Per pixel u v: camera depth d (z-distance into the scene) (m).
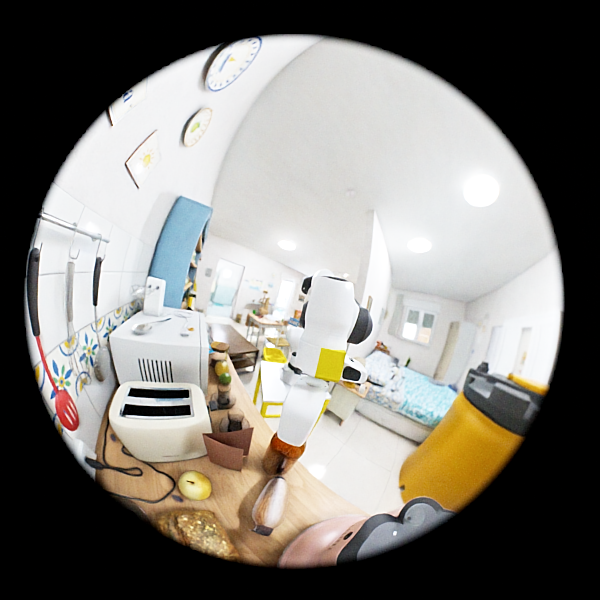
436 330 2.565
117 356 0.145
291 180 1.117
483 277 0.800
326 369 0.166
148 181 0.157
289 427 0.113
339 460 0.575
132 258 0.263
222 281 6.283
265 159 0.838
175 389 0.205
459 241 0.760
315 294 0.207
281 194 1.398
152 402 0.130
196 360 0.341
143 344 0.215
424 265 1.756
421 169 0.411
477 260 0.707
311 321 0.198
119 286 0.213
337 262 3.488
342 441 0.801
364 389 1.009
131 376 0.172
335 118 0.317
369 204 1.138
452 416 0.273
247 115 0.321
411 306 3.326
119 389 0.087
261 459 0.201
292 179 1.098
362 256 1.271
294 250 3.500
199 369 0.351
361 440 0.791
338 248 2.621
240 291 4.352
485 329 0.876
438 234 0.938
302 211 1.700
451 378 1.463
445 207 0.564
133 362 0.185
